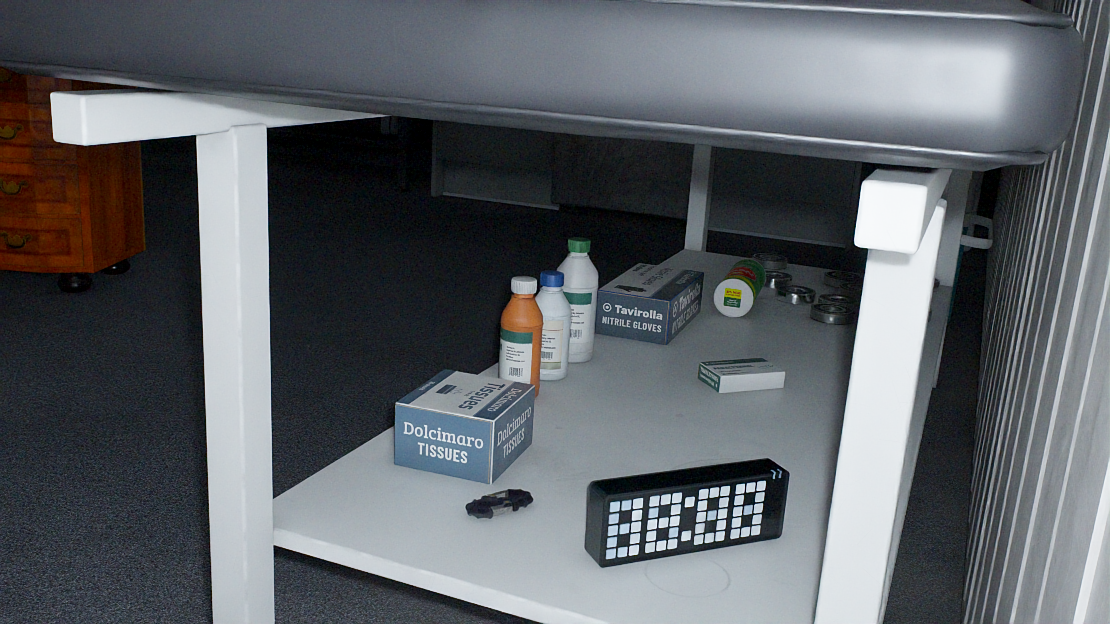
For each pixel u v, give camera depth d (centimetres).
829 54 44.4
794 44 44.9
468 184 403.4
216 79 58.2
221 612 91.7
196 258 280.8
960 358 232.8
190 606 118.1
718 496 92.1
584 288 140.3
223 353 84.7
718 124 47.5
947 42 42.5
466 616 119.5
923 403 135.8
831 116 45.0
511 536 93.6
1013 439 90.6
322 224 336.5
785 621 82.6
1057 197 90.1
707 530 92.6
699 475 92.0
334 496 99.2
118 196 248.8
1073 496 48.9
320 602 120.5
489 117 53.6
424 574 86.8
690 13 46.6
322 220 343.0
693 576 88.6
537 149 381.6
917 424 128.0
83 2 59.8
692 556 92.0
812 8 44.9
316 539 90.9
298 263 282.3
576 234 346.2
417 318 237.4
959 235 202.5
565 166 374.5
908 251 48.3
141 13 58.3
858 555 67.3
